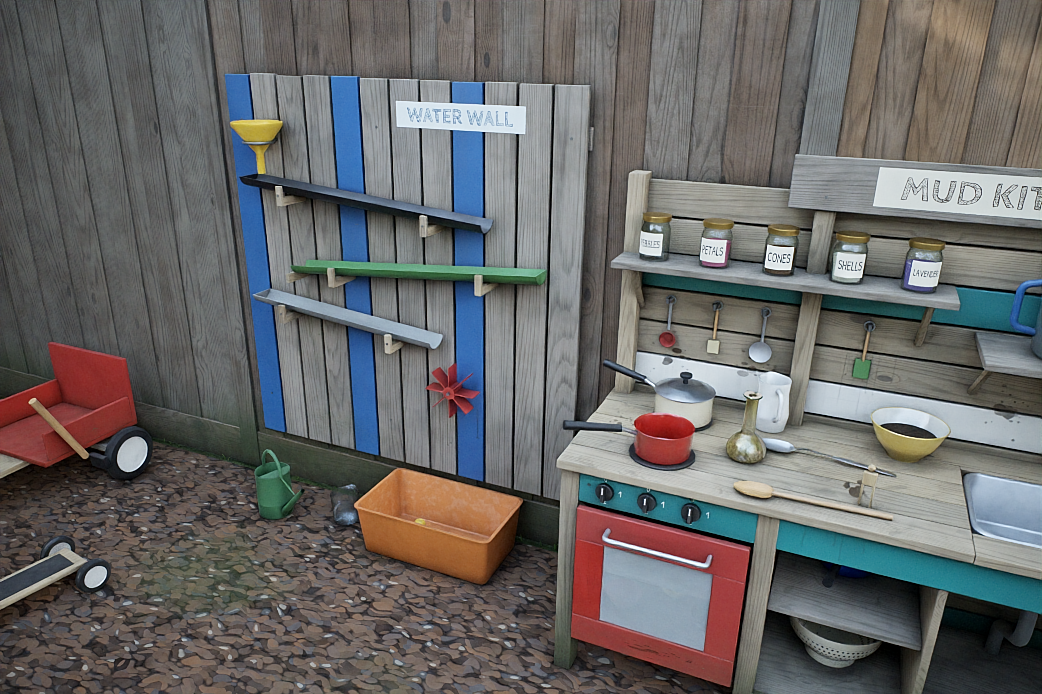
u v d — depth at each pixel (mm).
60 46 2688
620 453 1827
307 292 2546
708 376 2070
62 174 2902
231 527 2594
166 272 2836
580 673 2006
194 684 1954
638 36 1902
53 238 3032
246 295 2710
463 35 2078
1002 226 1682
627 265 1906
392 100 2189
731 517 1681
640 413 2028
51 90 2775
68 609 2207
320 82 2267
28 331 3303
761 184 1891
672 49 1874
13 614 2185
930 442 1734
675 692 1951
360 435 2657
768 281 1779
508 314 2261
